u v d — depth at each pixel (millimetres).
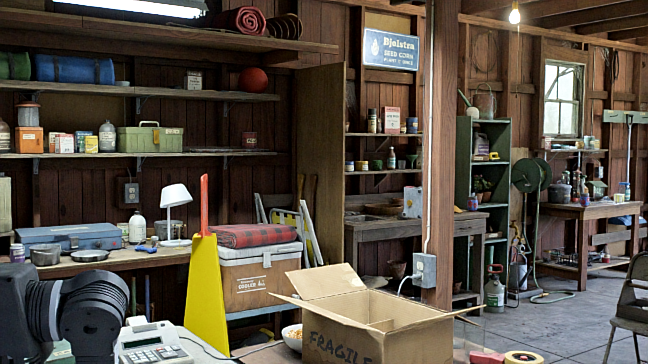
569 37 6414
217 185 4305
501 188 5507
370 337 1639
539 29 6122
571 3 5309
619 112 7010
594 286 6019
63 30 3435
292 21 4021
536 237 5771
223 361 1929
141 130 3625
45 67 3289
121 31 3232
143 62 3912
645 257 3564
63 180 3720
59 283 974
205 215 2608
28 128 3309
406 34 5112
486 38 5816
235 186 4390
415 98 5225
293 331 2082
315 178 4277
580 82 6632
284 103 4582
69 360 1713
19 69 3214
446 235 2325
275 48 4063
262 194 4521
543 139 6119
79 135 3595
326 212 4219
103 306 949
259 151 4098
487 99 5336
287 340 1988
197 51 4027
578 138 6577
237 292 3645
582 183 6512
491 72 5884
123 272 3919
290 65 4440
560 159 6604
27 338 929
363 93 4891
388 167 4947
